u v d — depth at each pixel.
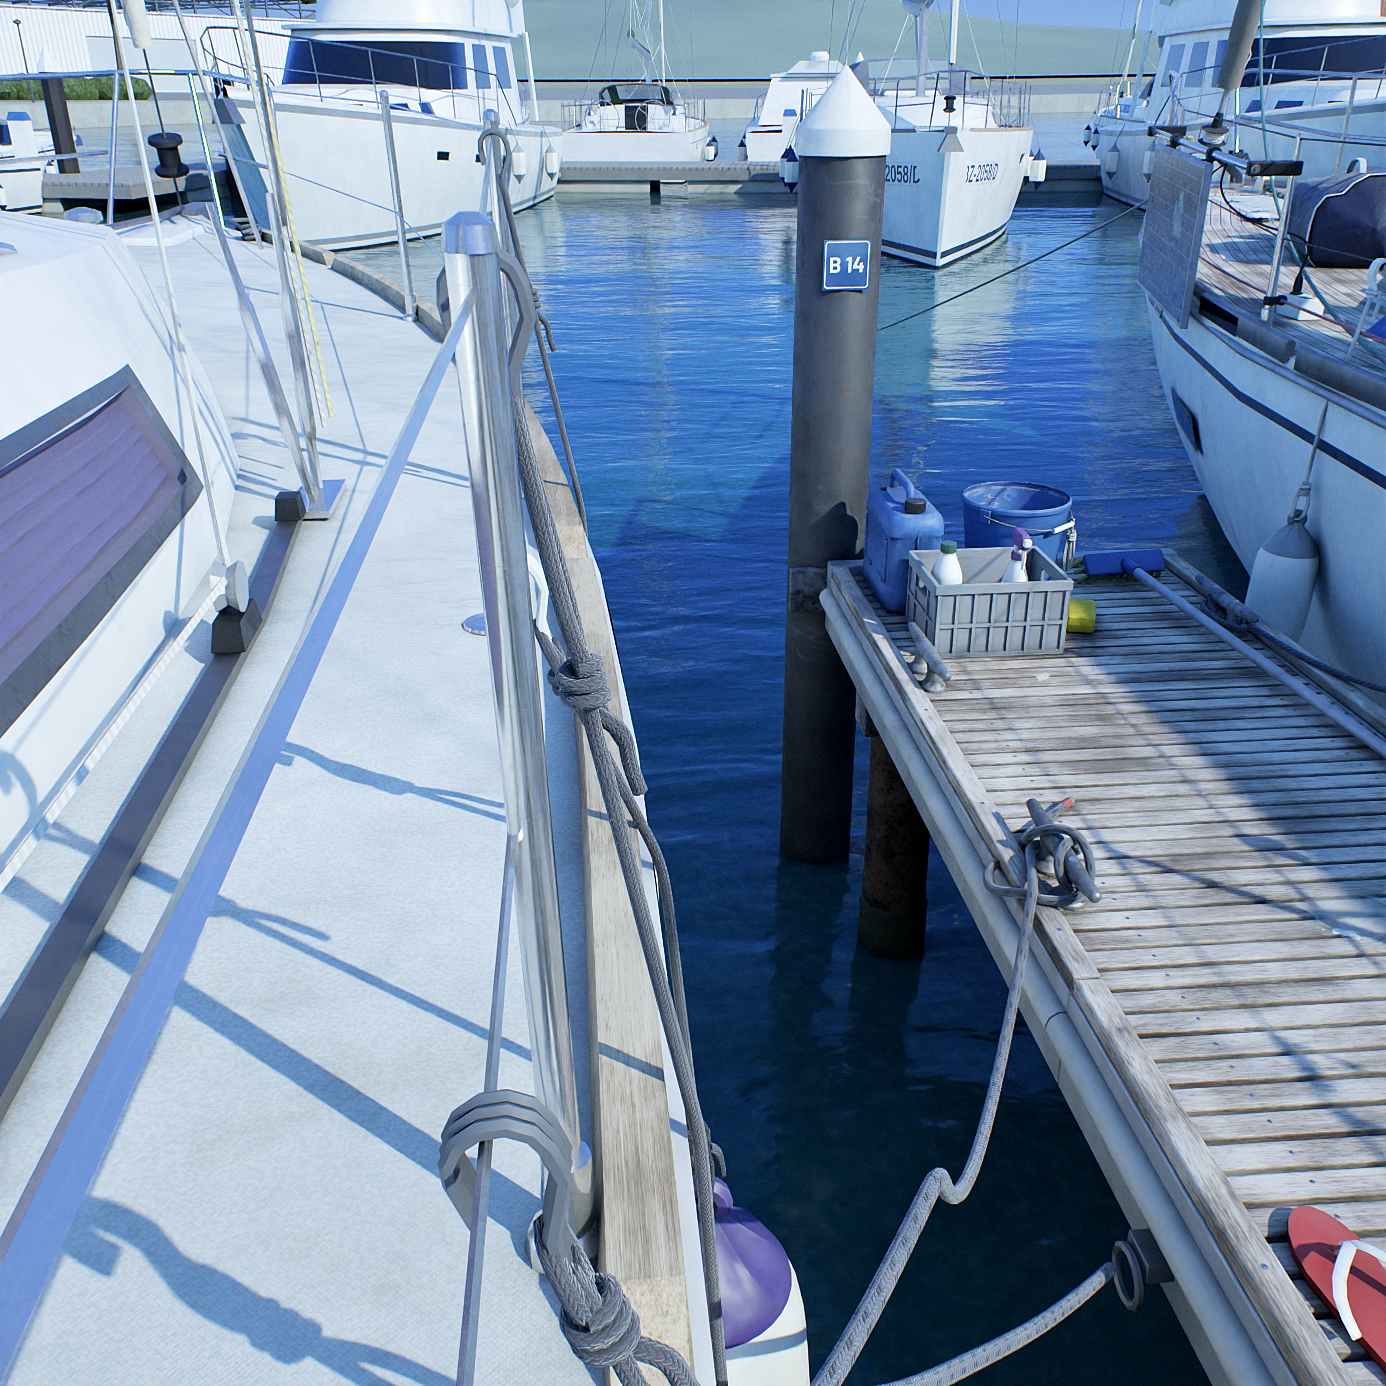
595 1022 1.025
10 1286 0.111
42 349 1.777
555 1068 0.801
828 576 3.655
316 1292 0.838
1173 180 4.664
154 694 1.614
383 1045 1.048
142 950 1.151
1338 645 3.652
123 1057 0.137
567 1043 0.800
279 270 2.185
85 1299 0.830
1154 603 3.423
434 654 1.751
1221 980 1.987
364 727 1.551
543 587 1.150
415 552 2.119
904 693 2.874
